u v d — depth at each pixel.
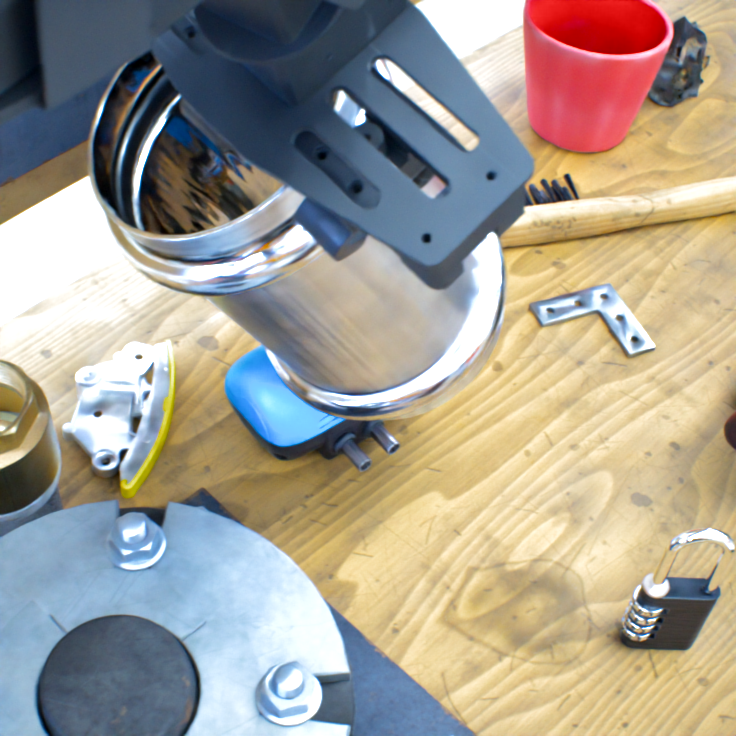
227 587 0.484
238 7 0.282
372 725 0.547
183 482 0.650
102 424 0.664
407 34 0.325
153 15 0.211
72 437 0.660
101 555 0.491
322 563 0.620
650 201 0.794
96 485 0.645
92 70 0.205
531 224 0.775
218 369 0.706
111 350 0.712
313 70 0.314
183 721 0.440
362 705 0.553
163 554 0.493
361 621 0.597
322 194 0.317
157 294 0.746
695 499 0.658
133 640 0.454
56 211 2.080
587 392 0.707
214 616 0.475
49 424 0.551
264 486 0.651
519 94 0.909
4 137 0.462
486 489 0.656
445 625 0.598
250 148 0.323
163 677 0.445
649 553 0.632
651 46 0.840
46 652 0.459
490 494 0.654
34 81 0.201
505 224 0.328
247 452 0.666
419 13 0.326
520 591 0.613
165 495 0.643
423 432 0.681
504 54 0.946
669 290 0.770
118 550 0.484
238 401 0.640
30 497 0.555
